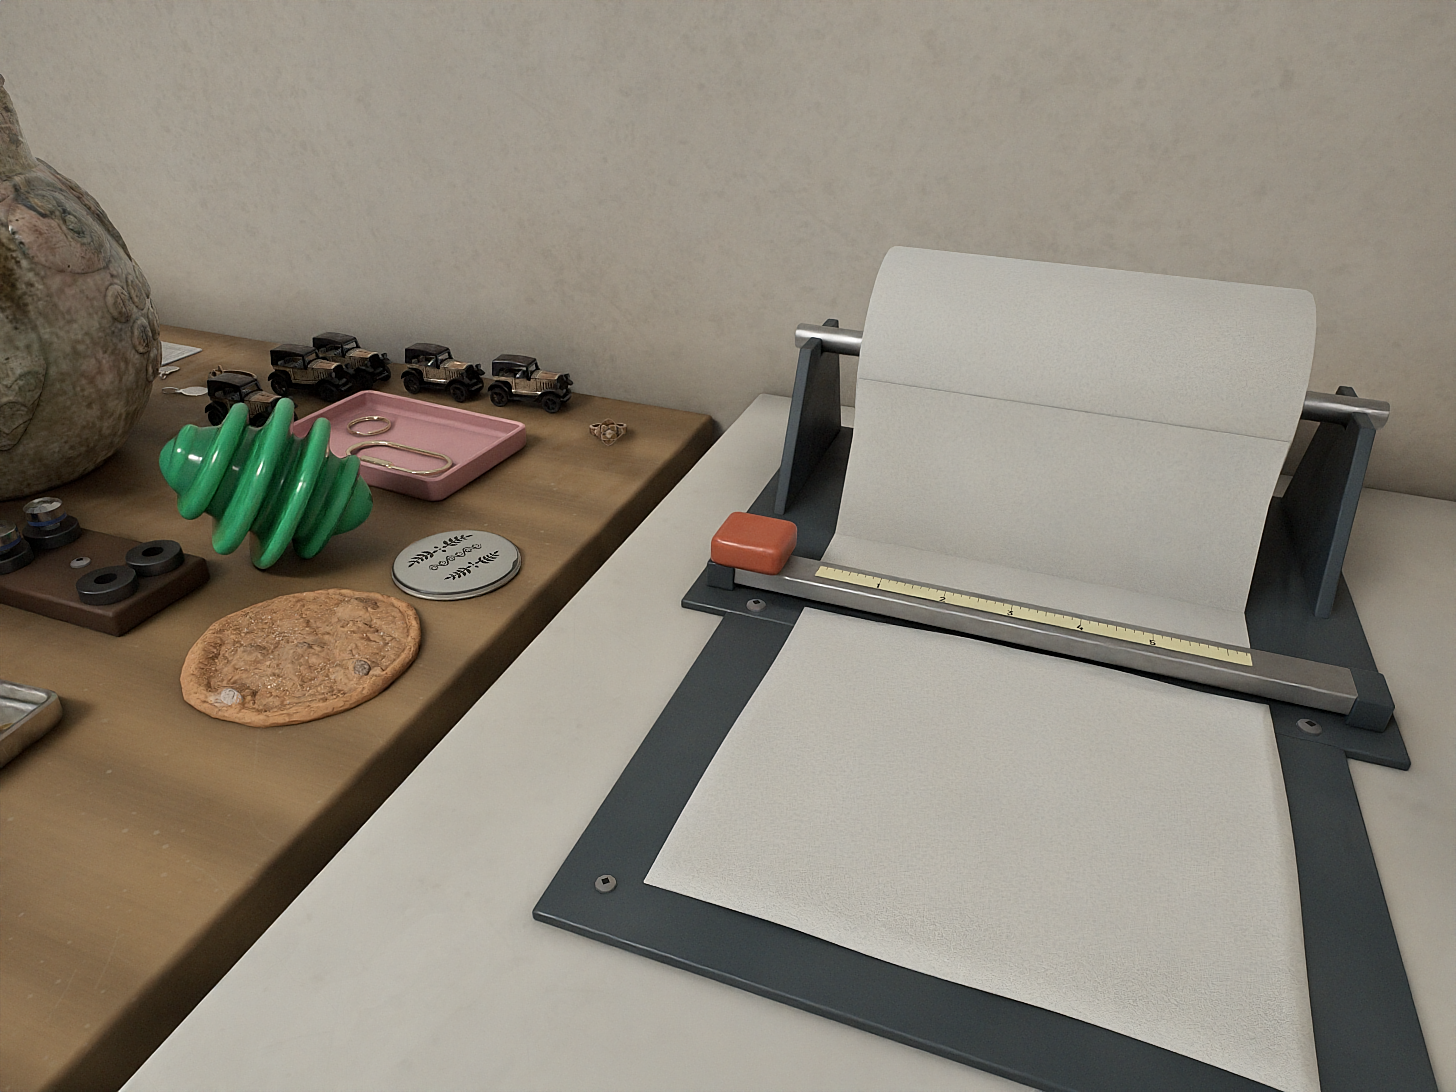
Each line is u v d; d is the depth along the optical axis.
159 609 0.418
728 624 0.381
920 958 0.252
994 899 0.269
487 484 0.532
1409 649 0.387
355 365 0.643
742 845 0.284
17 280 0.443
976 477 0.424
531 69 0.566
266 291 0.708
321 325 0.705
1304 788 0.311
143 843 0.310
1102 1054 0.232
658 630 0.384
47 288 0.452
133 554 0.425
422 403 0.593
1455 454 0.496
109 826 0.315
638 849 0.282
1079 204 0.502
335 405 0.587
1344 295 0.481
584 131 0.572
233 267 0.708
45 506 0.435
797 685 0.348
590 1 0.537
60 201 0.468
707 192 0.564
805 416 0.462
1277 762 0.319
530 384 0.616
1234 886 0.275
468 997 0.245
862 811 0.296
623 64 0.547
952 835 0.288
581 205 0.594
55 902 0.290
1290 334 0.378
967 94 0.496
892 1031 0.236
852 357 0.581
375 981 0.248
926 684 0.350
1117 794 0.305
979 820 0.294
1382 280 0.472
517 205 0.609
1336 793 0.310
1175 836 0.291
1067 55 0.473
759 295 0.583
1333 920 0.267
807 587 0.389
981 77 0.490
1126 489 0.407
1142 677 0.356
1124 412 0.395
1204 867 0.281
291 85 0.623
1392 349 0.484
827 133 0.527
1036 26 0.472
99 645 0.398
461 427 0.586
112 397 0.495
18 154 0.464
